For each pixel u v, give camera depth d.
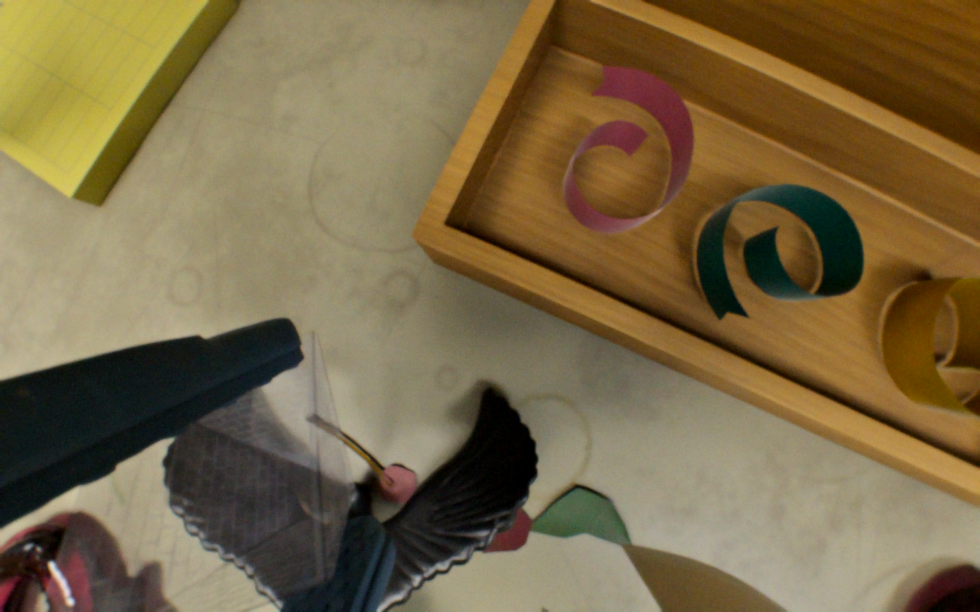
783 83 0.104
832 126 0.109
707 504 0.123
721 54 0.105
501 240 0.125
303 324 0.133
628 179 0.127
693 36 0.105
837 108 0.103
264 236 0.137
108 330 0.134
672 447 0.125
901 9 0.092
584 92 0.131
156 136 0.143
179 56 0.138
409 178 0.138
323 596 0.055
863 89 0.118
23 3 0.139
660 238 0.124
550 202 0.126
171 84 0.141
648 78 0.115
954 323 0.119
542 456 0.126
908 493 0.121
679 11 0.124
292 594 0.057
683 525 0.122
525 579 0.121
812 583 0.119
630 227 0.118
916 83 0.108
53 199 0.141
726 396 0.127
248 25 0.148
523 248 0.125
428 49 0.144
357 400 0.129
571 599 0.120
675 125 0.120
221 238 0.137
